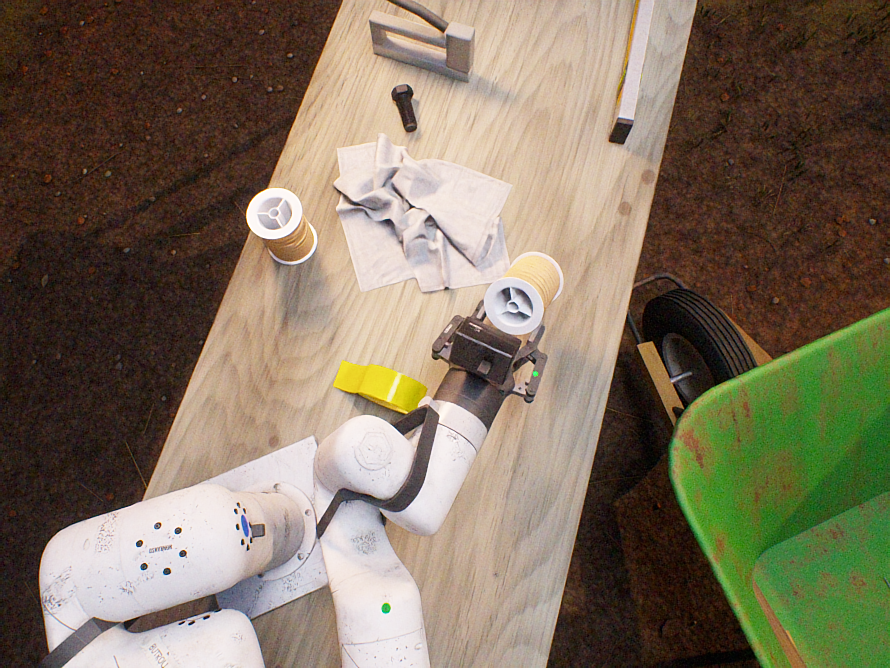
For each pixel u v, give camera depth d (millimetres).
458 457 652
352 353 885
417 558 810
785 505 1123
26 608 1525
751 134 1809
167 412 1648
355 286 911
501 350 637
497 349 637
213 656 497
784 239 1720
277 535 675
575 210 933
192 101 1894
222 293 1729
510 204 938
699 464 978
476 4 1036
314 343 891
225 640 508
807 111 1822
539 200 939
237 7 1981
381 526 695
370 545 668
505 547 810
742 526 1102
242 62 1926
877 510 1181
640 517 1539
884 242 1709
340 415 862
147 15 1985
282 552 711
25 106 1908
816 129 1805
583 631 1477
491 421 695
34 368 1686
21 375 1682
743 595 959
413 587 604
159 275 1747
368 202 916
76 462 1616
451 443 652
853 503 1178
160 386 1668
